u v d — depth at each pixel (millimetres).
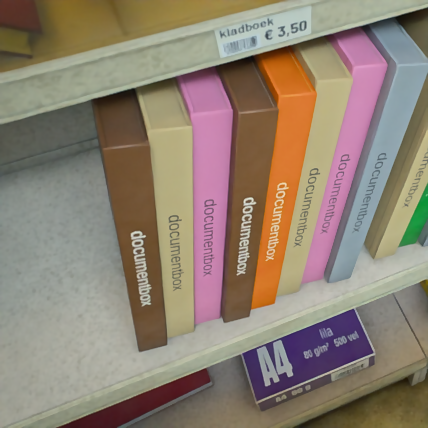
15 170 731
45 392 550
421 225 620
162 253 461
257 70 402
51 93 307
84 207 690
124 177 373
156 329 544
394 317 982
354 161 478
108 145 352
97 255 647
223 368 930
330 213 525
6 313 603
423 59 408
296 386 858
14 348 579
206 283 531
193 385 891
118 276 629
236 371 927
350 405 1046
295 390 869
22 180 718
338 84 394
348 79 394
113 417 863
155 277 476
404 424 1024
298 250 546
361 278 623
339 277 610
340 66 404
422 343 952
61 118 699
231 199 437
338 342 899
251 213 456
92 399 545
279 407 890
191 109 369
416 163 513
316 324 919
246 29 322
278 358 885
